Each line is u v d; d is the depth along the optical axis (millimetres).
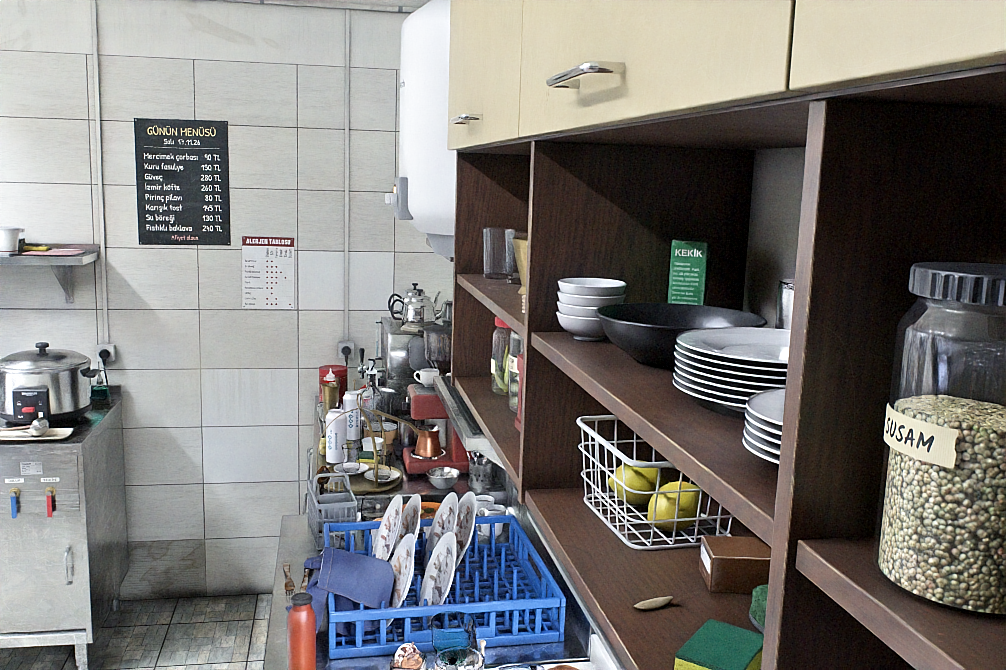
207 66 3608
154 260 3696
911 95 463
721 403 842
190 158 3651
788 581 535
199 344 3786
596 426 1227
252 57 3632
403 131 2135
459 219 1888
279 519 3972
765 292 1202
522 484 1253
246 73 3639
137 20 3533
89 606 3234
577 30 902
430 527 2413
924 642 416
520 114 1167
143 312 3722
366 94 3737
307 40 3659
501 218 1903
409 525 2280
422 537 2317
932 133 503
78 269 3648
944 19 365
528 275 1208
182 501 3882
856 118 493
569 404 1246
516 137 1193
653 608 911
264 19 3617
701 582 979
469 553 2385
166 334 3753
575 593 987
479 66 1478
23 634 3224
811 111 503
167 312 3739
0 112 3499
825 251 503
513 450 1432
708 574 960
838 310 511
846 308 511
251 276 3773
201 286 3746
